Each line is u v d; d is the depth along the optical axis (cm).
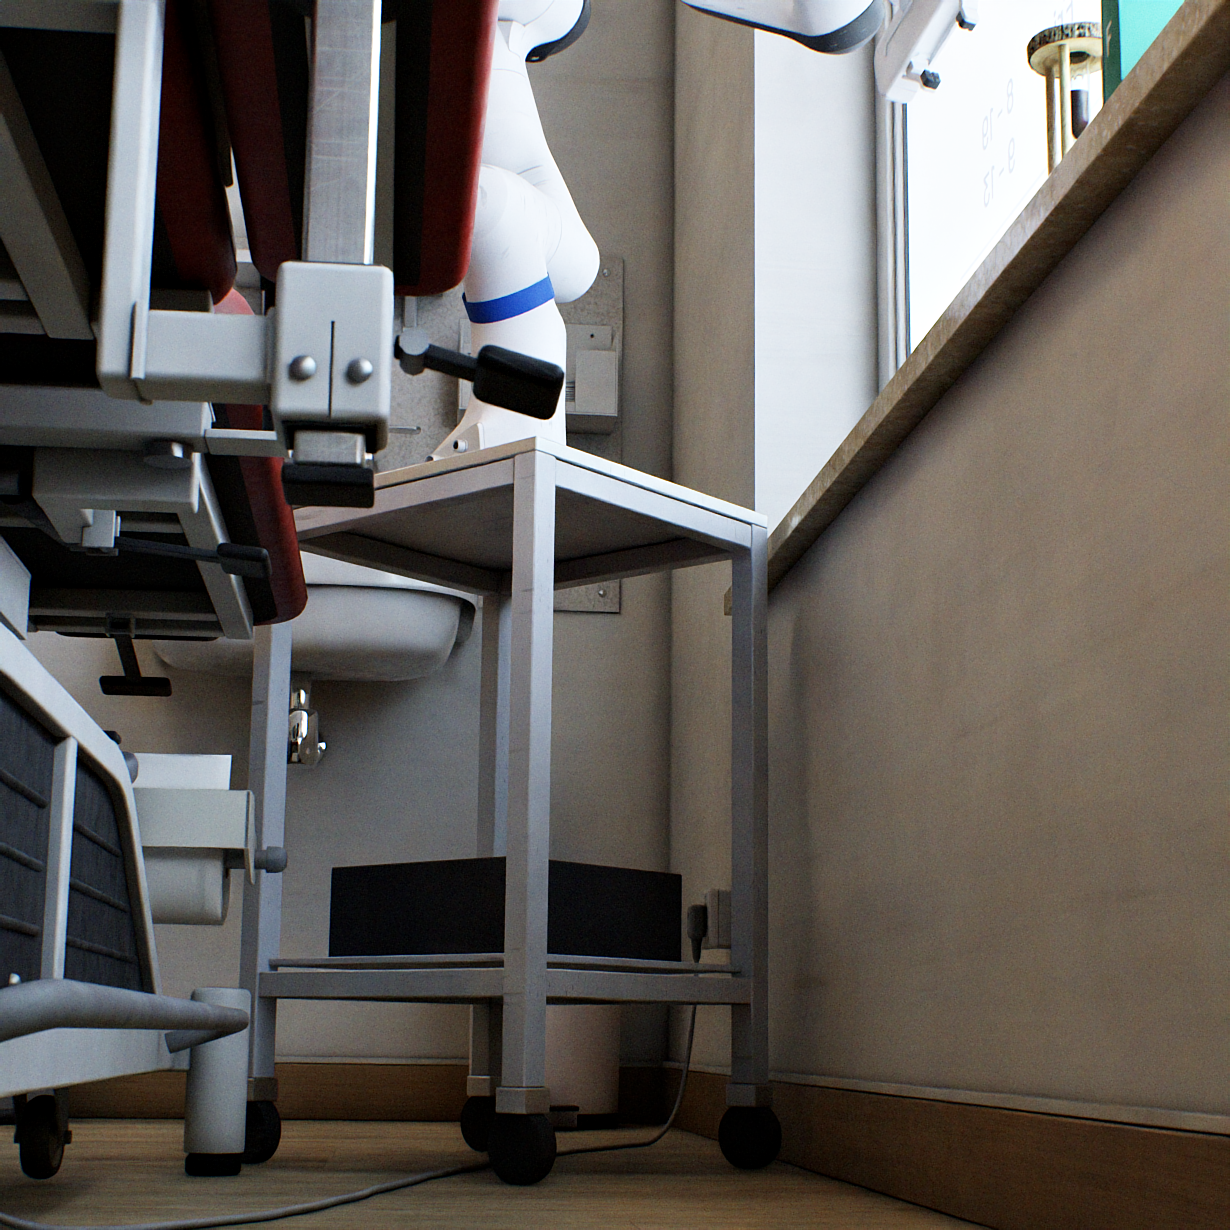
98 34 90.0
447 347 351.3
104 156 102.5
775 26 233.8
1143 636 127.4
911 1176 174.3
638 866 339.6
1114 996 130.4
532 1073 191.7
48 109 97.4
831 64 280.7
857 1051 200.6
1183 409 122.0
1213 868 115.4
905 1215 162.4
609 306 355.8
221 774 209.3
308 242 80.0
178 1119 320.9
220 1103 196.8
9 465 159.0
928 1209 168.5
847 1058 204.8
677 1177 203.1
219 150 111.4
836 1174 202.8
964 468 169.1
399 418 348.2
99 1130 282.4
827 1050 214.2
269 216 110.8
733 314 290.9
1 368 135.6
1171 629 122.8
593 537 236.8
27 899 122.0
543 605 200.1
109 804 156.2
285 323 78.4
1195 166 121.3
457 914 208.2
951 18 211.0
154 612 200.6
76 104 96.8
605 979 201.6
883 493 197.1
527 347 228.5
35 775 123.4
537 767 196.9
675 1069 318.3
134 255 79.1
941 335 164.5
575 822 339.7
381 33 89.1
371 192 80.8
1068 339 143.6
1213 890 115.3
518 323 228.7
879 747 195.5
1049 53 151.7
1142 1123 122.4
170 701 336.1
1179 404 122.7
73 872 139.4
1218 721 115.4
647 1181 196.9
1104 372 136.0
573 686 343.8
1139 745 127.5
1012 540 155.2
